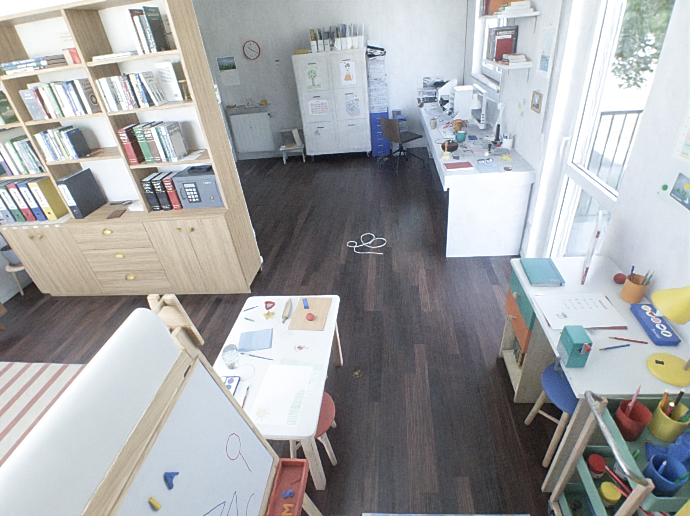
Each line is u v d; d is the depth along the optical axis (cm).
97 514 64.3
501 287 277.1
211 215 257.2
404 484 165.0
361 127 547.9
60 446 58.3
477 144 338.4
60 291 316.3
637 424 101.3
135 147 250.6
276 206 450.6
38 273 306.7
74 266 298.0
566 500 136.1
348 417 197.0
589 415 114.0
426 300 272.9
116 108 232.6
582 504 140.5
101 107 230.9
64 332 281.7
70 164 278.6
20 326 293.6
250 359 170.5
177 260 284.0
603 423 96.6
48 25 232.9
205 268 285.8
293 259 341.0
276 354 171.7
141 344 78.5
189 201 268.2
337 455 179.7
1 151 257.5
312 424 139.0
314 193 474.4
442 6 492.8
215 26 531.3
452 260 314.1
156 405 82.6
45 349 266.7
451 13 496.3
